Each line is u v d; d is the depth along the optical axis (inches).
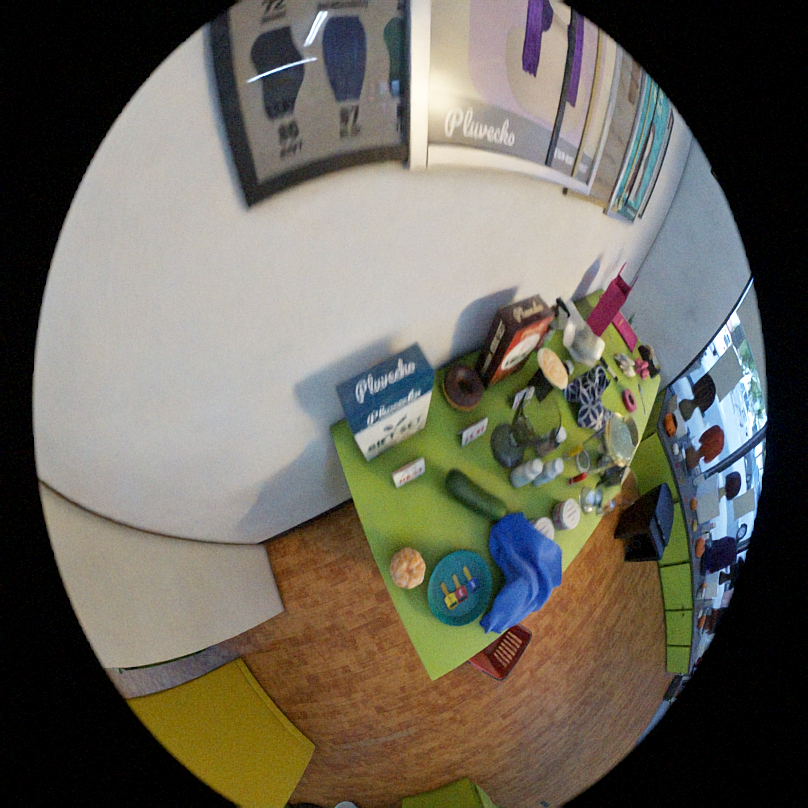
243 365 10.27
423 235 10.20
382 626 38.55
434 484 17.71
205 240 5.03
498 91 4.32
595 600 34.54
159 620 8.65
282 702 26.34
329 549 45.63
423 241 10.49
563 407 20.25
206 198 4.01
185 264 4.99
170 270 4.62
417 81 3.75
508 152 7.13
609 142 5.76
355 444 19.13
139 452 7.99
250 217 5.65
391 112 4.81
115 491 7.14
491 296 17.12
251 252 6.65
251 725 14.50
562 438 14.88
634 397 19.76
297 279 8.79
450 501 17.12
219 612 20.47
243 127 2.92
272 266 7.65
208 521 21.16
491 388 21.20
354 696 30.09
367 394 12.51
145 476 9.48
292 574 42.59
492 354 18.15
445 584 14.40
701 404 19.74
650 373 22.07
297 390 14.24
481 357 19.94
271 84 2.35
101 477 5.27
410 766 18.47
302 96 3.22
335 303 10.94
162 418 8.32
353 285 10.67
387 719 27.15
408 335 16.02
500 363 17.52
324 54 2.22
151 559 12.36
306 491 30.01
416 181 7.71
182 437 10.36
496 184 8.95
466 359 22.59
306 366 13.13
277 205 5.94
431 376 13.02
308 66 2.39
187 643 10.91
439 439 19.24
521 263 15.34
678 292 25.54
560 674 27.03
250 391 11.84
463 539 15.86
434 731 24.88
